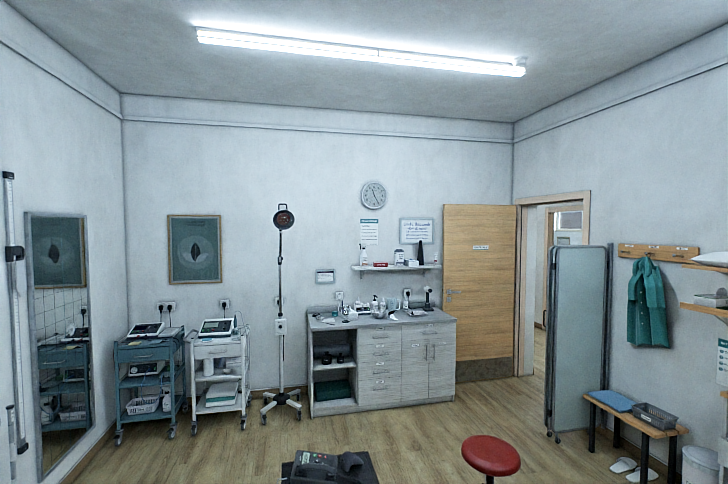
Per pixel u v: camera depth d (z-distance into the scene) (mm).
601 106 2983
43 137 2227
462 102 3495
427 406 3506
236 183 3522
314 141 3672
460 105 3582
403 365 3436
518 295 4160
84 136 2675
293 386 3746
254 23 2139
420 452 2791
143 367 3069
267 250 3623
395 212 3909
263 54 2523
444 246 3894
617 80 2859
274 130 3577
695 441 2337
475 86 3097
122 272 3259
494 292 4063
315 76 2891
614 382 2916
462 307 3982
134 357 2859
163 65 2695
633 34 2262
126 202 3313
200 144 3430
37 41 2183
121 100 3261
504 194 4201
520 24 2149
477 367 4064
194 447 2855
